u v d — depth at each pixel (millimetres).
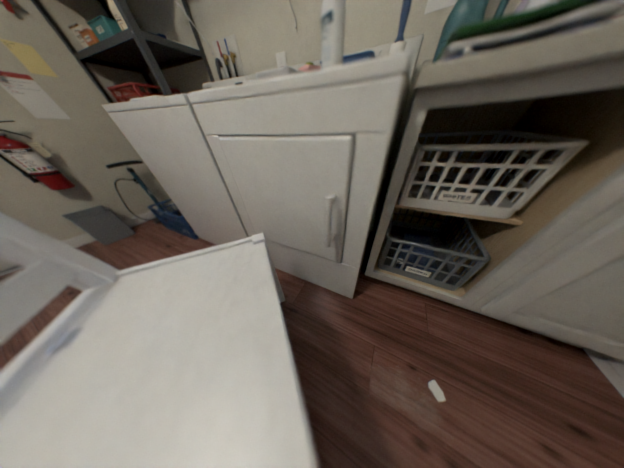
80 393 269
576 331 538
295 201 571
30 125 1111
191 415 239
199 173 762
